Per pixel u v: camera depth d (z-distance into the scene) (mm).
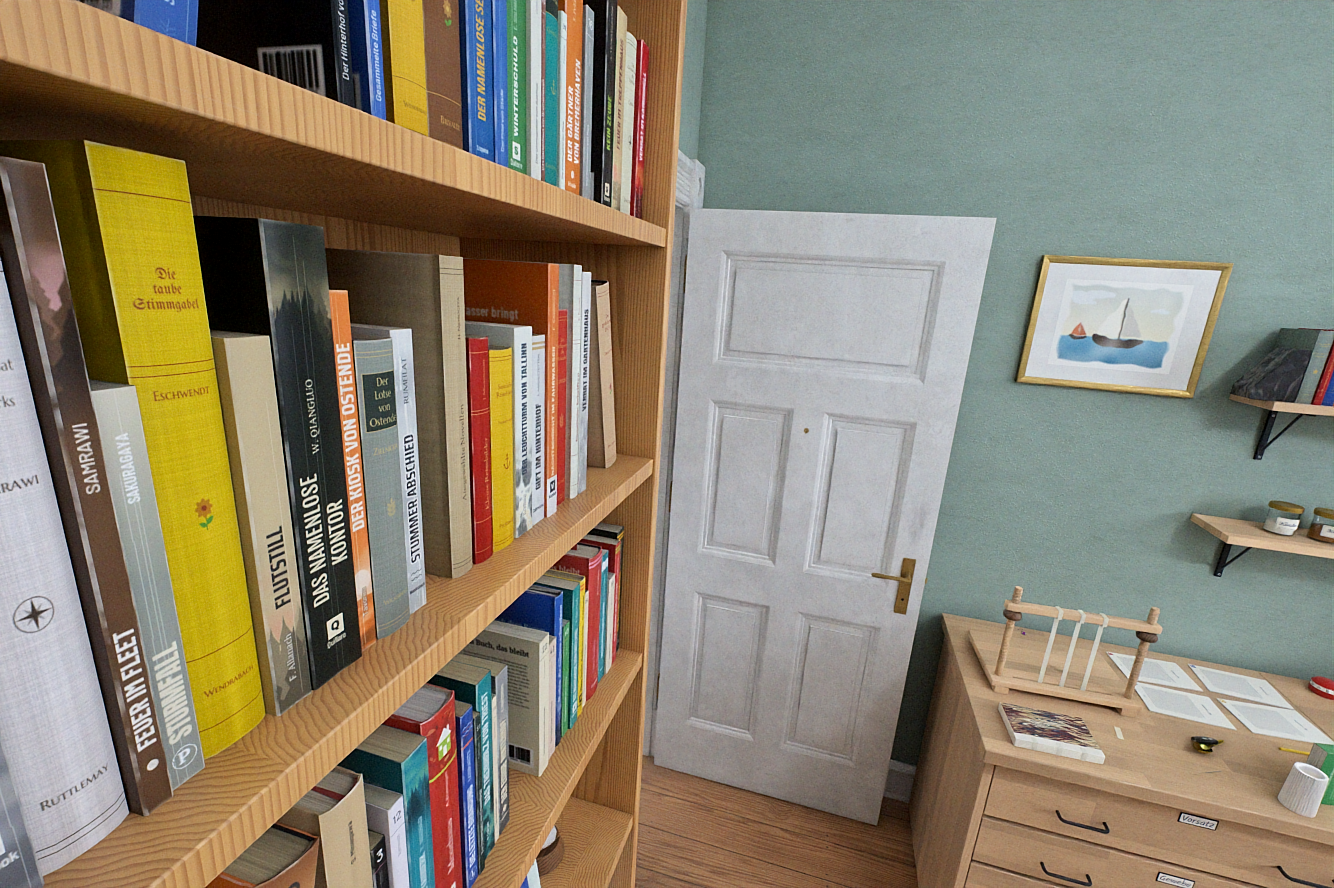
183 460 252
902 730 2393
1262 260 1723
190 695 268
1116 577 2037
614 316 788
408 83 346
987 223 1724
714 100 2016
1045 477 2021
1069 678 1789
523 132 470
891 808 2408
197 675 273
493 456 491
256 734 300
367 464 352
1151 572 2003
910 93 1858
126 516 233
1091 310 1855
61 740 223
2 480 197
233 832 256
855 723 2244
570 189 557
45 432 209
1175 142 1711
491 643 641
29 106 209
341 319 321
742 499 2146
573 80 535
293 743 296
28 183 191
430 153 319
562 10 507
